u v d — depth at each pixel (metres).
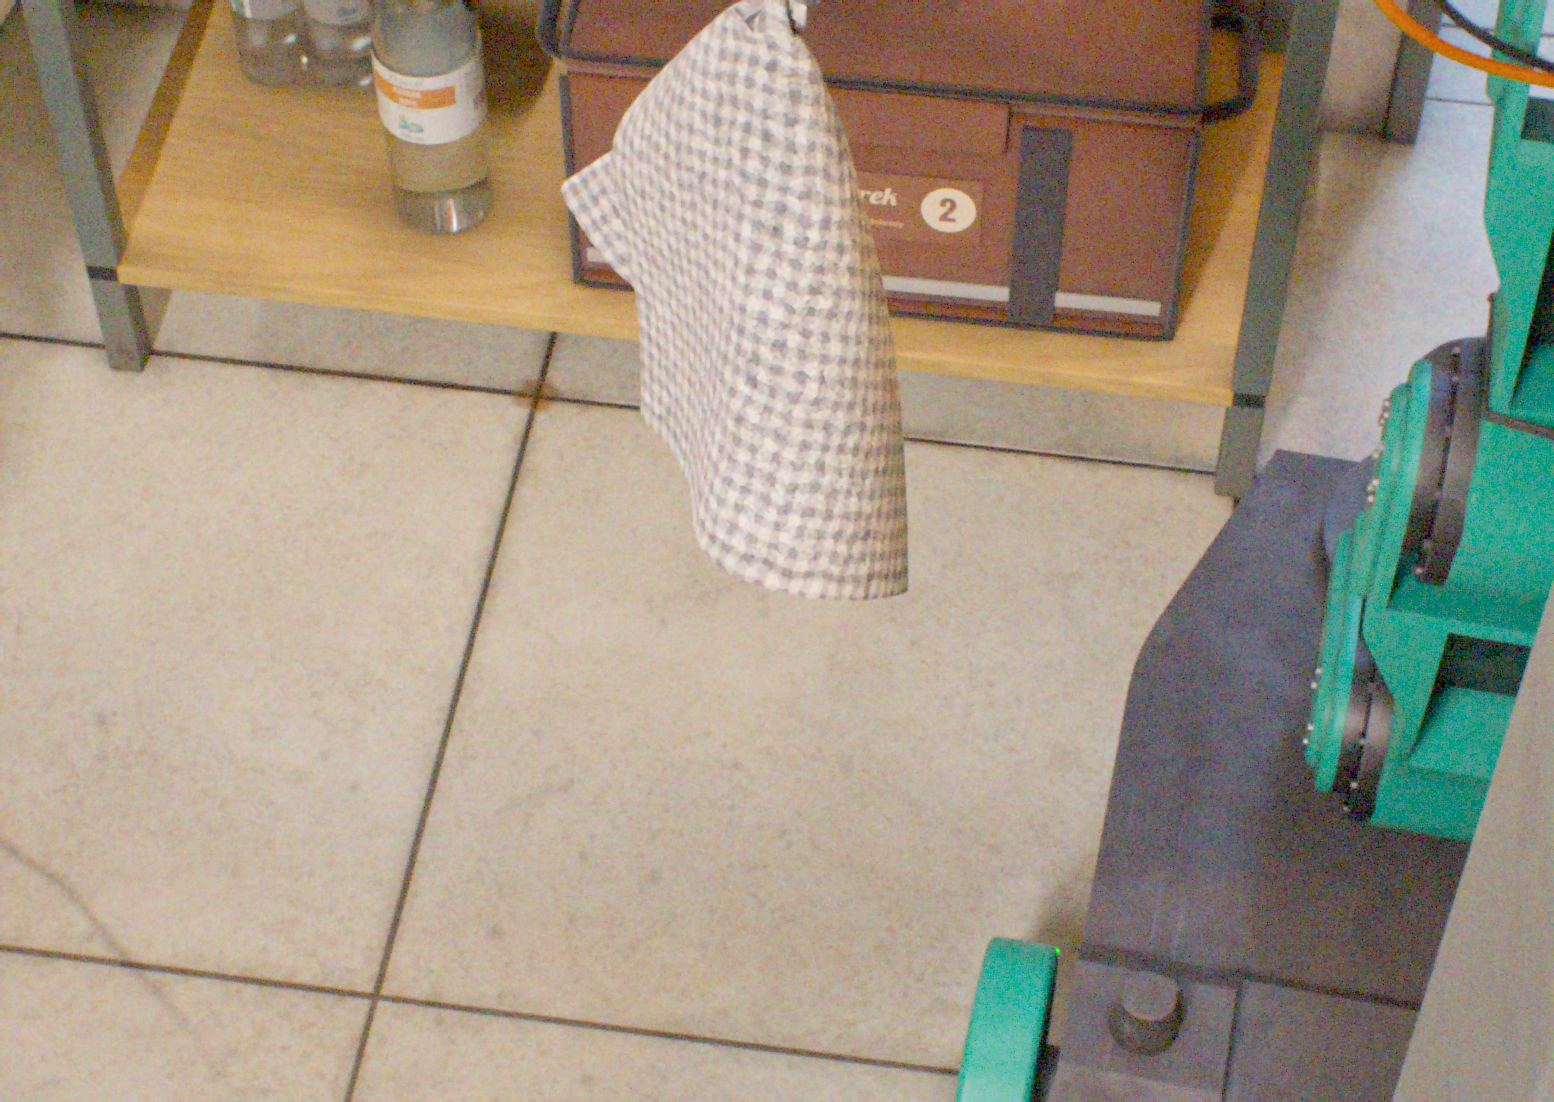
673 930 2.299
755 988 2.268
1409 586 1.815
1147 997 1.977
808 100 1.095
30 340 2.680
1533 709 0.798
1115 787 2.178
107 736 2.409
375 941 2.292
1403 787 2.006
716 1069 2.225
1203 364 2.493
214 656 2.460
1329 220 2.785
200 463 2.590
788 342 1.133
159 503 2.561
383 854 2.341
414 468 2.588
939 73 2.341
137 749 2.402
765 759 2.400
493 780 2.385
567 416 2.627
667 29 2.371
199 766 2.392
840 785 2.385
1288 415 2.633
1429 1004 0.933
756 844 2.349
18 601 2.494
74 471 2.583
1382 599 1.792
